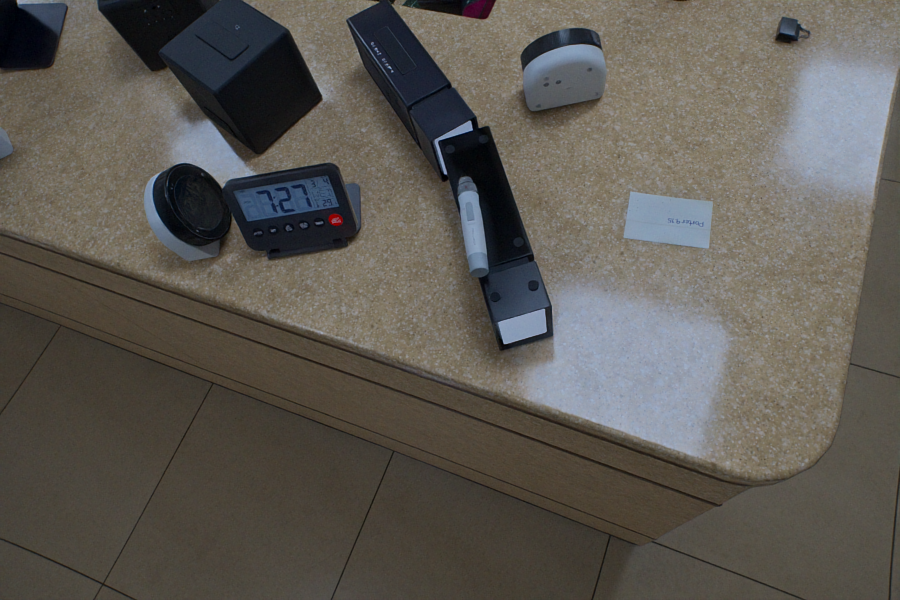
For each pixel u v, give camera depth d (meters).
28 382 1.988
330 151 0.684
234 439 1.814
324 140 0.691
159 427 1.863
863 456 1.564
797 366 0.520
